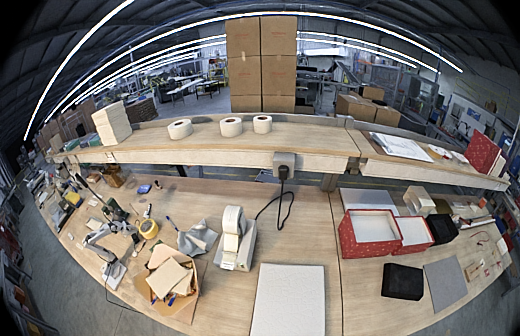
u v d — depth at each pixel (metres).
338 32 11.265
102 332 0.597
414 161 0.509
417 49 9.134
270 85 1.849
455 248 0.534
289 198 0.946
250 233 0.648
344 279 0.572
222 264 0.564
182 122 0.662
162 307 0.394
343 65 9.900
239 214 0.600
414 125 2.908
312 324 0.429
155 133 0.727
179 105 6.932
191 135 0.660
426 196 0.747
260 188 1.013
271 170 2.540
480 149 0.425
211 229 0.784
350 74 8.760
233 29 1.397
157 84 7.232
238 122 0.606
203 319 0.452
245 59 1.654
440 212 0.763
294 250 0.697
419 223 0.661
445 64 6.290
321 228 0.782
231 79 1.835
